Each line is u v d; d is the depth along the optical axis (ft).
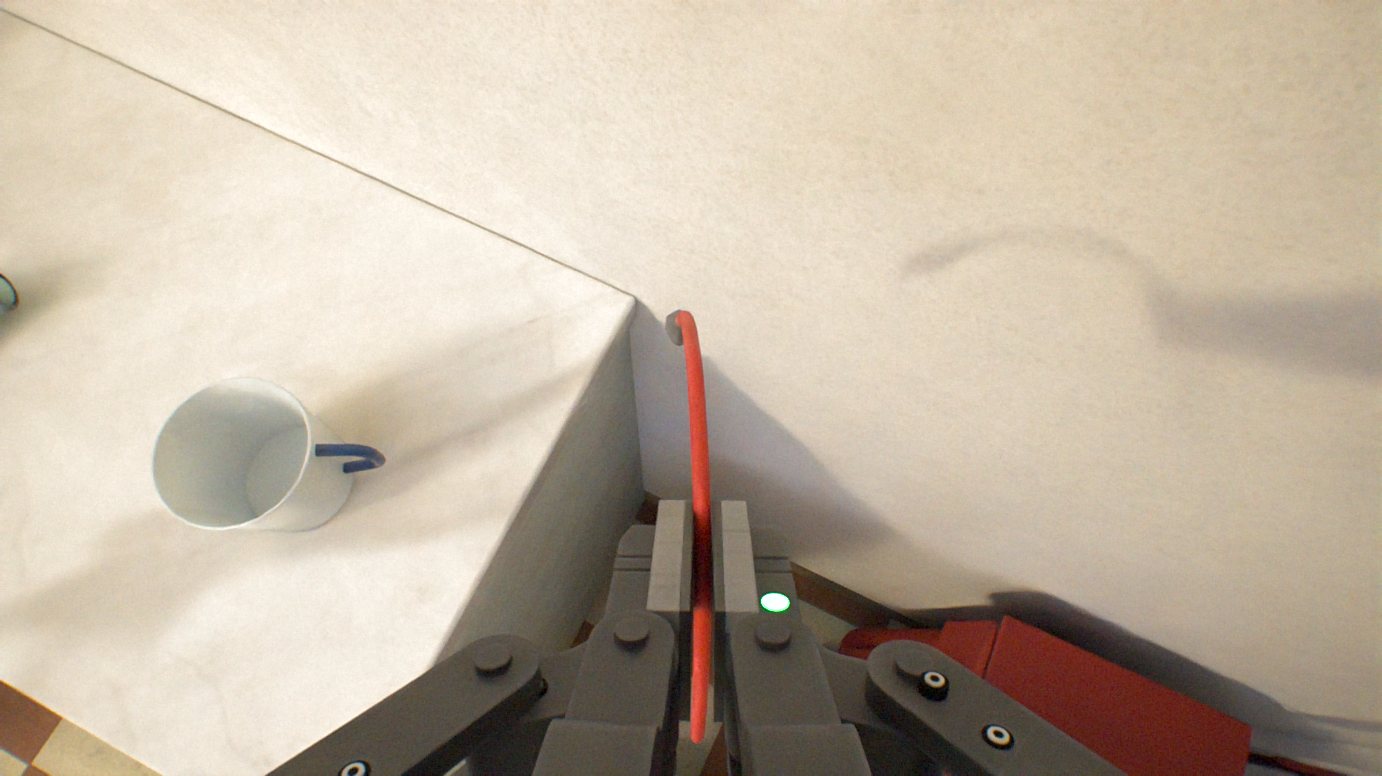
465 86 1.106
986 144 0.747
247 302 1.515
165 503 1.138
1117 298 0.865
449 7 0.948
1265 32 0.532
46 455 1.401
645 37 0.835
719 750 3.884
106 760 3.772
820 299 1.202
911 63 0.700
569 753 0.246
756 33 0.755
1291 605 1.436
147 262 1.537
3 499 1.372
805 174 0.927
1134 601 1.866
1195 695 2.484
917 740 0.283
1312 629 1.497
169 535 1.361
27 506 1.369
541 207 1.371
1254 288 0.754
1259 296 0.760
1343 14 0.499
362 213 1.589
